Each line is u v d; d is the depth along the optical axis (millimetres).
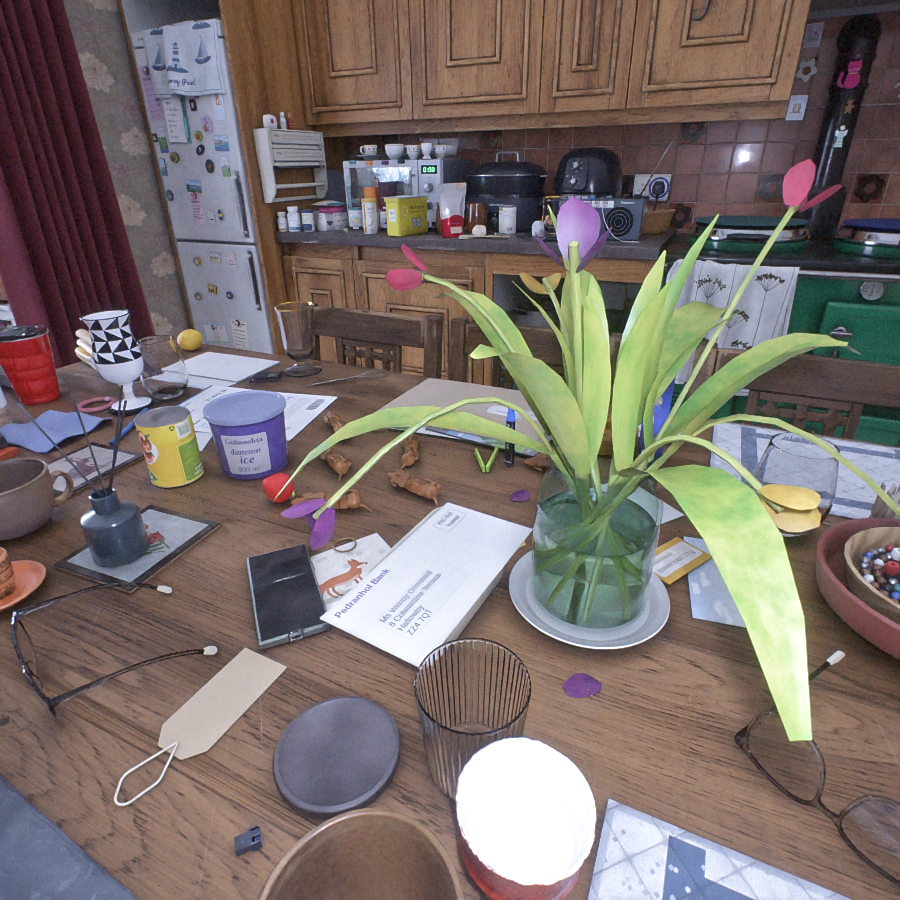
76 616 600
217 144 2392
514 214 2316
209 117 2356
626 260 2018
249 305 2689
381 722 469
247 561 664
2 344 1073
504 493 812
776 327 1804
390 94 2419
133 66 2420
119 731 476
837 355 1769
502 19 2127
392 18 2290
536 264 2161
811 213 2136
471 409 1066
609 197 2124
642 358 448
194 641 566
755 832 397
